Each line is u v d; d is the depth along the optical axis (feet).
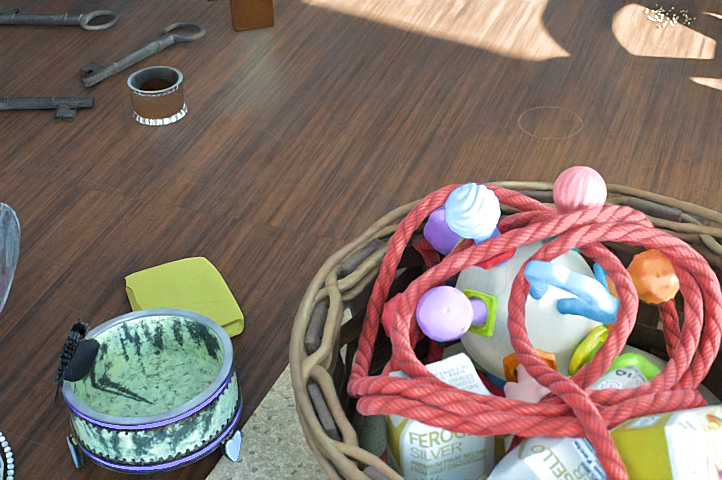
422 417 1.671
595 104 3.134
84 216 2.784
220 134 3.069
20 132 3.109
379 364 2.180
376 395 1.742
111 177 2.918
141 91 3.066
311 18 3.611
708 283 1.862
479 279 1.957
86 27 3.545
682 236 2.136
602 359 1.770
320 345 1.930
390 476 1.677
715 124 3.032
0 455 2.159
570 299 1.892
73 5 3.741
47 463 2.146
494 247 1.897
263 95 3.230
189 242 2.686
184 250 2.662
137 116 3.134
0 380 2.330
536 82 3.241
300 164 2.939
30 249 2.683
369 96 3.207
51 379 2.328
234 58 3.413
